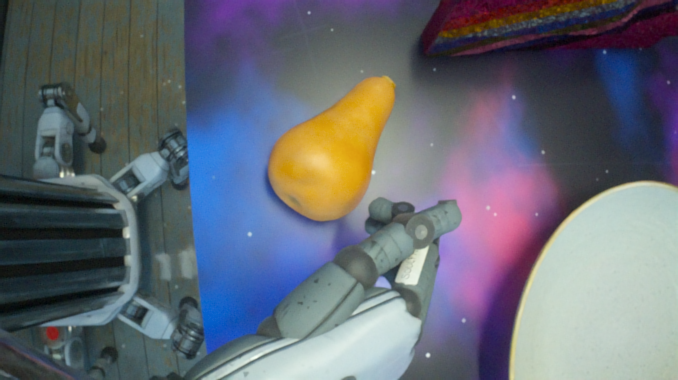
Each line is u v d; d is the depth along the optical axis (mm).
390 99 284
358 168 244
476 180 313
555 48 337
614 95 338
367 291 150
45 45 1029
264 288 286
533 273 257
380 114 274
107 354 906
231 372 123
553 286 298
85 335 948
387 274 210
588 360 298
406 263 165
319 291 140
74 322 696
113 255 653
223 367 125
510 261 308
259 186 295
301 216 296
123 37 1056
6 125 990
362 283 147
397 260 155
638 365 302
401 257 157
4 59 1011
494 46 314
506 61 329
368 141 258
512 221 312
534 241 312
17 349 80
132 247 705
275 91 305
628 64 344
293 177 239
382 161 307
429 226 161
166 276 991
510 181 316
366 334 137
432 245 174
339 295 140
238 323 281
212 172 293
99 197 661
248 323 282
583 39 313
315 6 318
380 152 308
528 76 330
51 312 516
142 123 1033
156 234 1002
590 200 268
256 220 292
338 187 238
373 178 305
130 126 1029
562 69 335
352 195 245
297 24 314
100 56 1043
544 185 319
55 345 703
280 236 292
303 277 290
